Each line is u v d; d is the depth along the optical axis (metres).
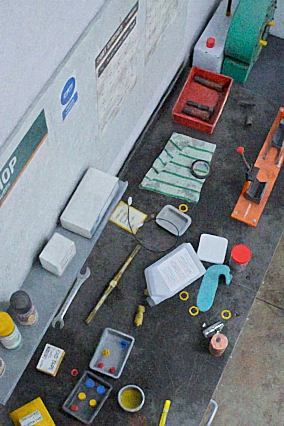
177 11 2.491
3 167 1.582
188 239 2.616
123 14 1.937
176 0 2.412
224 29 3.030
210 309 2.477
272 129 2.866
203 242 2.587
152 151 2.810
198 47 2.970
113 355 2.380
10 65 1.431
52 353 2.340
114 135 2.381
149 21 2.208
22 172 1.709
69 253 2.057
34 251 2.057
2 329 1.790
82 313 2.459
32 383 2.325
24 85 1.542
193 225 2.646
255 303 3.440
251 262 2.573
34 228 1.973
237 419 3.144
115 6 1.845
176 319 2.456
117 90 2.194
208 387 2.333
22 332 1.991
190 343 2.412
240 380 3.240
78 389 2.313
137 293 2.502
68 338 2.410
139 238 2.613
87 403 2.292
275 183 2.748
